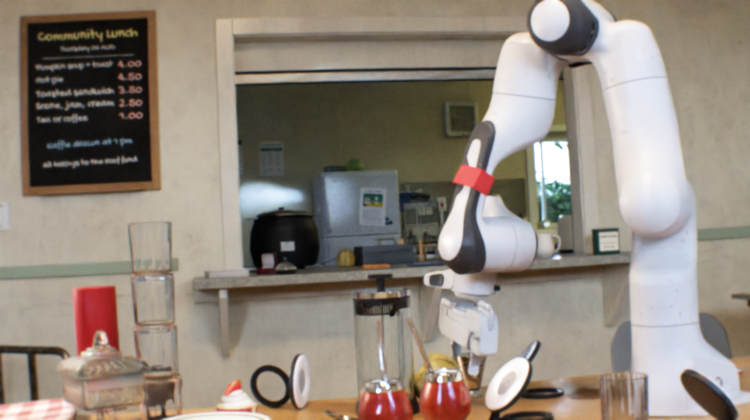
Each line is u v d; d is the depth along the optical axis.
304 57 4.263
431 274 1.745
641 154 1.431
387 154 8.358
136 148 3.974
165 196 4.004
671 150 1.433
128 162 3.966
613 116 1.487
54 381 3.883
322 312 4.117
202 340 4.013
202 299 3.988
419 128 8.422
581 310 4.349
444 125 8.467
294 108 8.214
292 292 4.063
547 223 8.627
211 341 4.021
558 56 1.547
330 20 4.150
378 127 8.351
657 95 1.455
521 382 1.434
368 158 8.325
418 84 8.435
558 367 4.318
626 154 1.453
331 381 4.114
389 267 4.024
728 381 1.475
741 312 4.516
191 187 4.027
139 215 3.980
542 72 1.575
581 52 1.487
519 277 4.262
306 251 4.426
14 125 3.887
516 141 1.582
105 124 3.952
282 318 4.083
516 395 1.428
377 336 1.474
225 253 4.028
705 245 4.487
